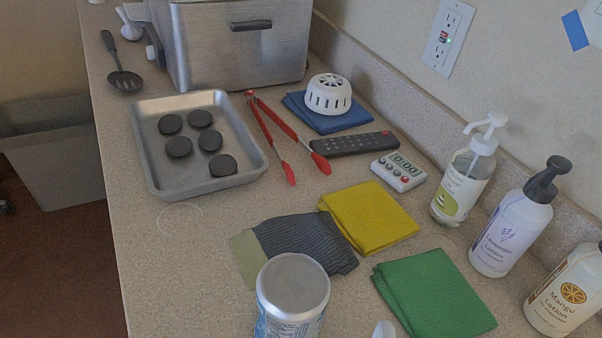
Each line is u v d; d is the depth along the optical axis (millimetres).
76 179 1573
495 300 476
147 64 851
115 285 1398
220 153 636
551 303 422
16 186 1715
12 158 1391
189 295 442
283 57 785
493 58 540
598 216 462
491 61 544
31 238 1516
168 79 810
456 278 484
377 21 748
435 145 659
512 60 515
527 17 484
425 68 662
